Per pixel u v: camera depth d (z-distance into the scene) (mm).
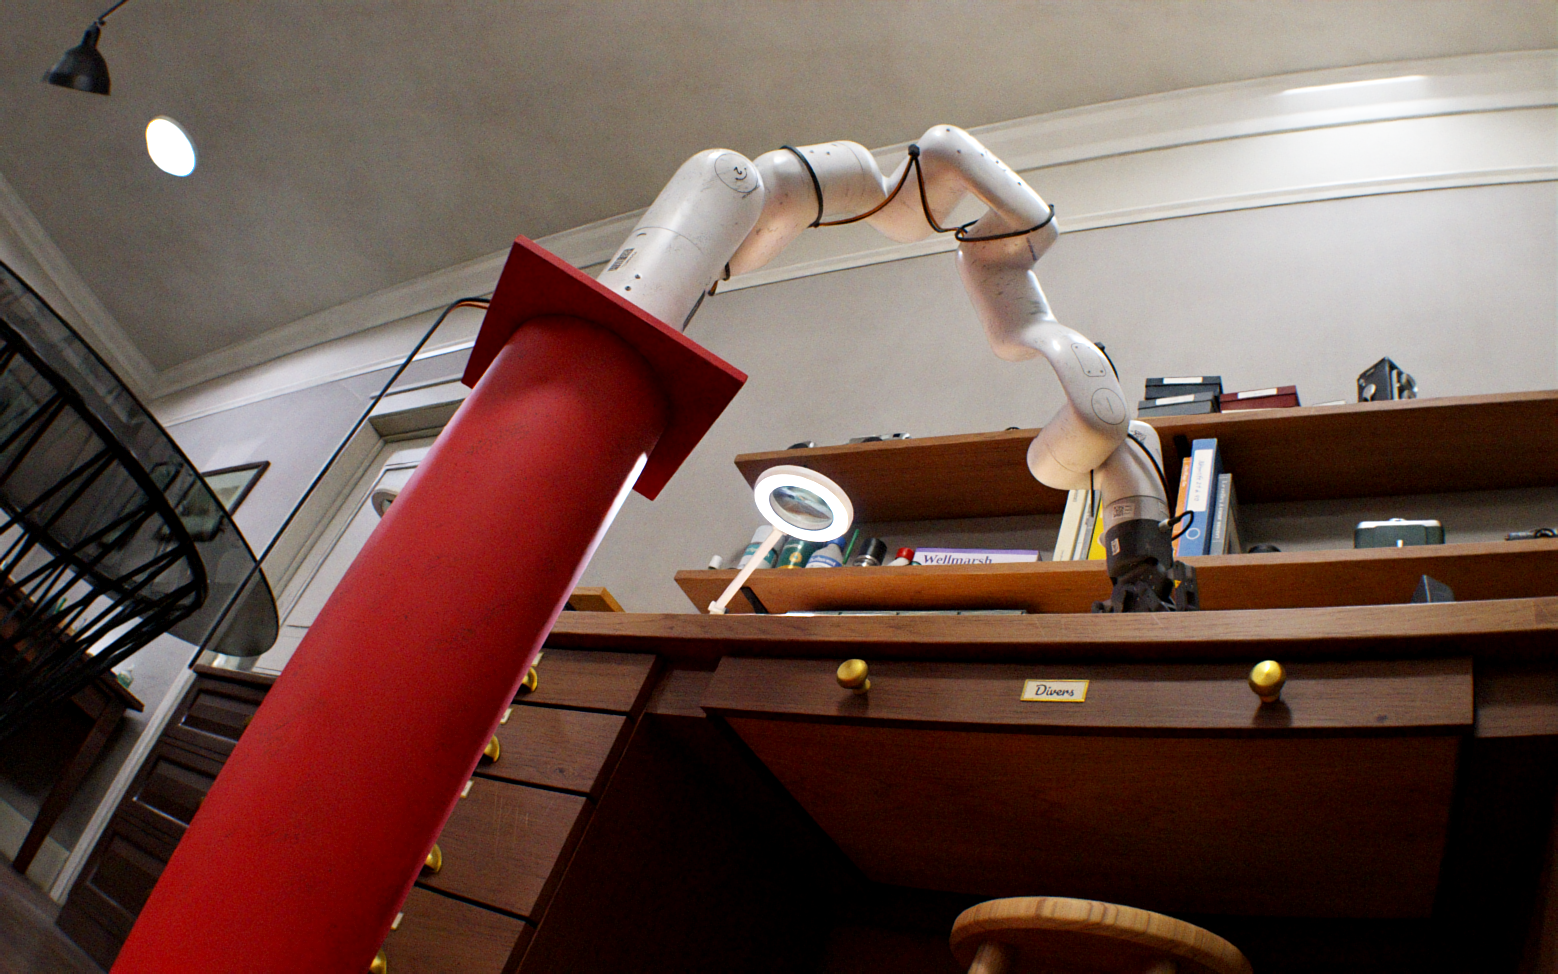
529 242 847
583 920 1142
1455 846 890
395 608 711
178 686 3139
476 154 3756
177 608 1998
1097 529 1642
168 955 548
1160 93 2660
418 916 1146
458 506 764
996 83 2846
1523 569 1219
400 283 4487
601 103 3393
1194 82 2594
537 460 802
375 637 696
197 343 5557
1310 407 1572
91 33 2781
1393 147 2219
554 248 3928
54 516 1440
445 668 708
